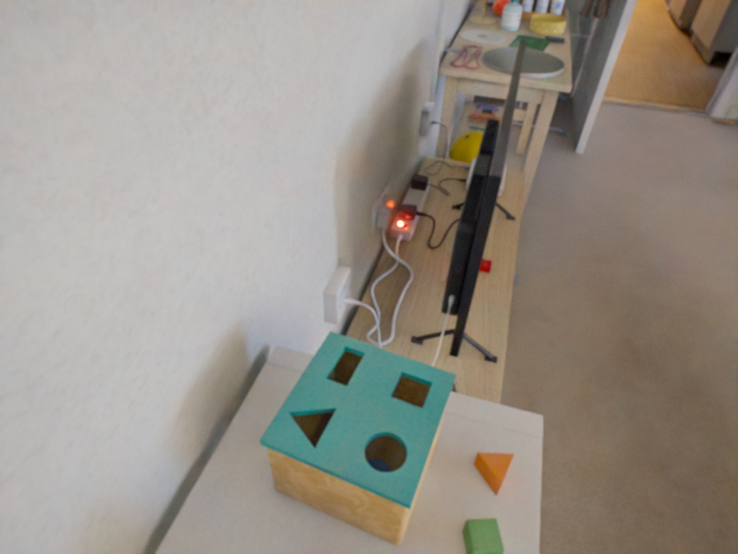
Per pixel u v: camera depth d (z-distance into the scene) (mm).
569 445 1433
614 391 1582
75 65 298
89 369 367
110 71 325
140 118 362
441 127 1802
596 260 2088
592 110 2641
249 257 591
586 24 3155
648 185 2577
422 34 1330
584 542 1233
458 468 564
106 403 394
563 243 2171
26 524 340
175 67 387
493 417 617
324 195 816
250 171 546
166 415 486
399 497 429
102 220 347
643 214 2367
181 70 395
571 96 3468
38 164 288
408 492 433
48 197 300
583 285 1965
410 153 1563
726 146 2956
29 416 322
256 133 540
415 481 441
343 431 476
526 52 1757
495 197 752
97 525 417
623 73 3880
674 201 2466
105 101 327
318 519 517
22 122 273
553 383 1598
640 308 1876
